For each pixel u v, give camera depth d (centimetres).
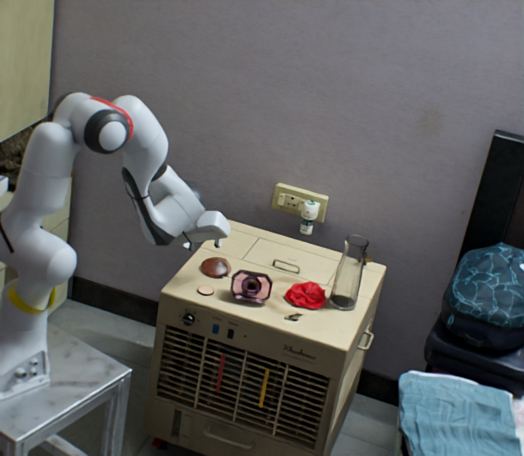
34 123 335.5
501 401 247.1
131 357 334.6
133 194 239.6
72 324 346.7
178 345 274.4
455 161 296.0
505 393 250.7
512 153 282.1
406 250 312.1
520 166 282.5
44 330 235.3
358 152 304.6
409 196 304.9
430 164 298.8
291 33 296.9
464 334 259.8
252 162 317.5
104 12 313.8
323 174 311.2
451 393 244.6
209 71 310.1
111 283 353.6
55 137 215.6
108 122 215.4
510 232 290.3
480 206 289.4
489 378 260.5
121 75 320.5
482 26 278.6
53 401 231.7
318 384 265.4
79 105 220.2
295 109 305.8
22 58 305.8
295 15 294.4
